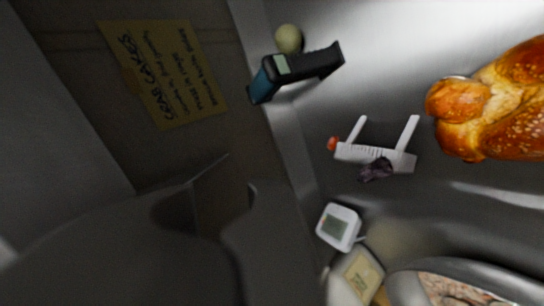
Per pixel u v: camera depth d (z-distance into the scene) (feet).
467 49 0.616
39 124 0.530
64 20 0.807
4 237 0.311
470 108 0.544
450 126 0.633
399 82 0.827
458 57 0.641
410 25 0.710
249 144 1.398
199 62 1.139
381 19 0.780
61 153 0.559
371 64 0.894
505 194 0.695
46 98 0.627
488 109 0.543
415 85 0.782
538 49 0.411
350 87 1.044
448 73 0.680
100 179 0.698
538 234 0.668
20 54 0.611
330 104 1.224
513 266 0.773
